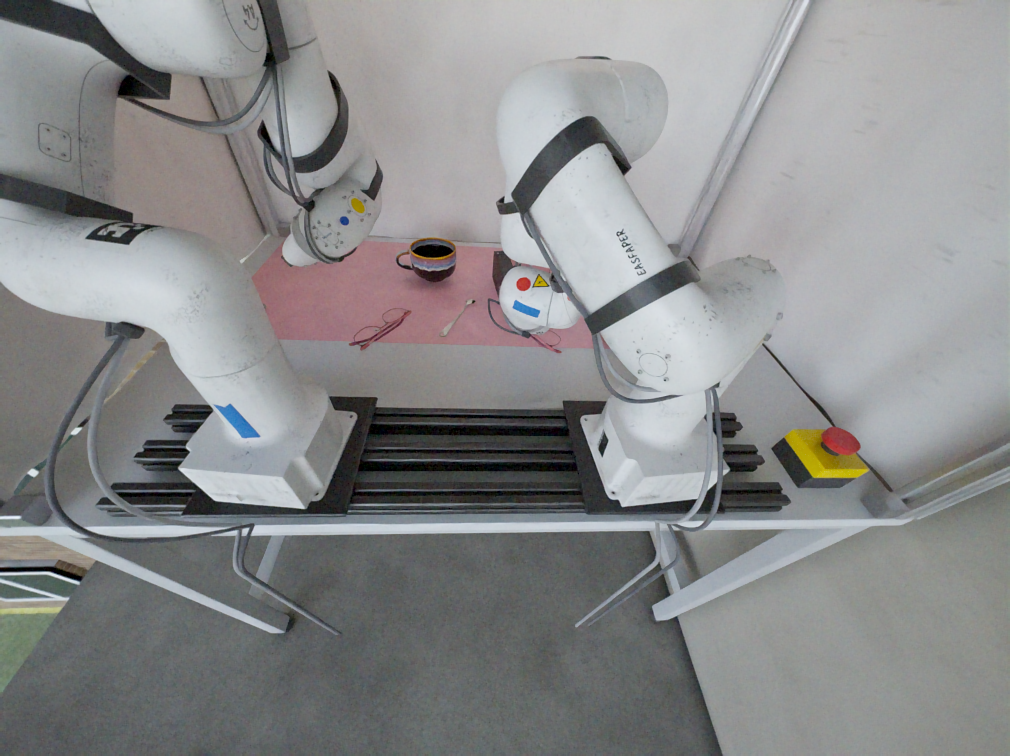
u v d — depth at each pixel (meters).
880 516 0.473
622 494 0.423
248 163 0.799
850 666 0.586
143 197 0.579
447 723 0.887
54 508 0.246
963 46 0.447
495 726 0.889
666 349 0.235
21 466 0.434
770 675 0.739
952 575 0.466
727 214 0.861
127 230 0.249
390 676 0.942
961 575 0.457
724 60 0.729
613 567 1.173
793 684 0.687
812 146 0.651
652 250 0.223
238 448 0.363
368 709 0.894
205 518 0.418
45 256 0.240
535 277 0.481
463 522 0.436
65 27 0.233
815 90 0.644
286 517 0.425
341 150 0.406
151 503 0.396
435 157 0.835
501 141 0.265
